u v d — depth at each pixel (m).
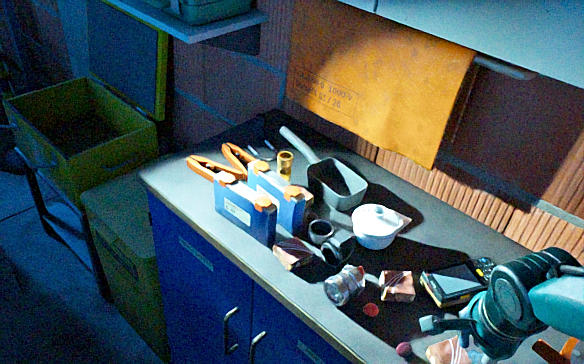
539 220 0.927
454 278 0.853
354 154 1.182
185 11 1.084
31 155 1.725
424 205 1.047
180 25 1.103
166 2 1.100
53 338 1.714
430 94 0.872
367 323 0.796
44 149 1.573
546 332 0.808
